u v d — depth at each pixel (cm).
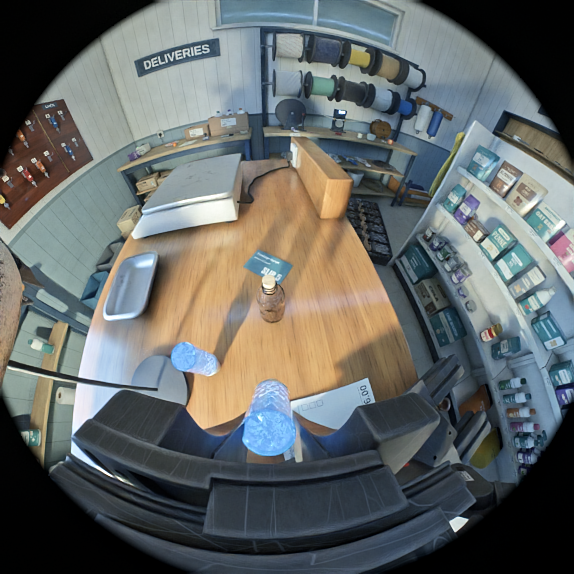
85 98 46.7
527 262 38.6
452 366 18.7
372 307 29.3
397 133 164.1
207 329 26.3
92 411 14.8
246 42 75.6
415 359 104.8
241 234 38.9
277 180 55.7
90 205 89.1
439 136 160.7
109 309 24.4
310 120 158.5
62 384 49.9
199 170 41.2
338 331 26.8
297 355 24.7
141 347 23.3
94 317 25.0
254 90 121.5
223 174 38.2
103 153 89.6
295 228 40.5
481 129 42.6
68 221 69.0
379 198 232.9
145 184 138.6
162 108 111.1
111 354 21.5
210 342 25.1
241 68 98.3
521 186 33.6
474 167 55.5
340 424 18.7
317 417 19.4
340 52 74.7
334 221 42.7
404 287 138.9
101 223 105.1
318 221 42.4
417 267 118.3
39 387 31.8
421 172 220.3
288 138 176.5
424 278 119.9
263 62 93.8
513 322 55.6
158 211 33.2
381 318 28.1
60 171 51.7
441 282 120.7
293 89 107.7
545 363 25.6
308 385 22.2
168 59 69.5
